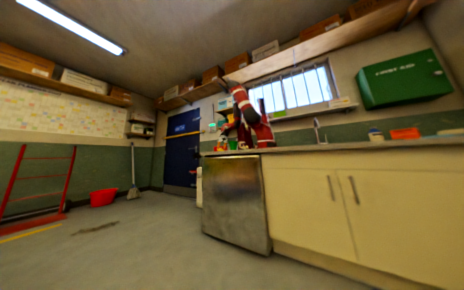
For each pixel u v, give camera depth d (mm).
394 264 505
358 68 1119
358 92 1090
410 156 532
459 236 445
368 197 574
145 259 757
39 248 888
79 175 1741
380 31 1057
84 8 1114
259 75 1581
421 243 482
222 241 893
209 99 2046
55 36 1352
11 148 1364
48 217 1374
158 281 618
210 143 1868
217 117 1887
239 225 819
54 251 853
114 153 2102
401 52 996
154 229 1076
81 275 665
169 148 2379
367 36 1098
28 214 1316
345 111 1102
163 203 1696
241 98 850
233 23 1284
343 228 598
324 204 649
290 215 717
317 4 1146
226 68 1601
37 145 1501
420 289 501
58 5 1086
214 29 1338
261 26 1324
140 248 852
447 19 825
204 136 1958
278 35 1431
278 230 735
